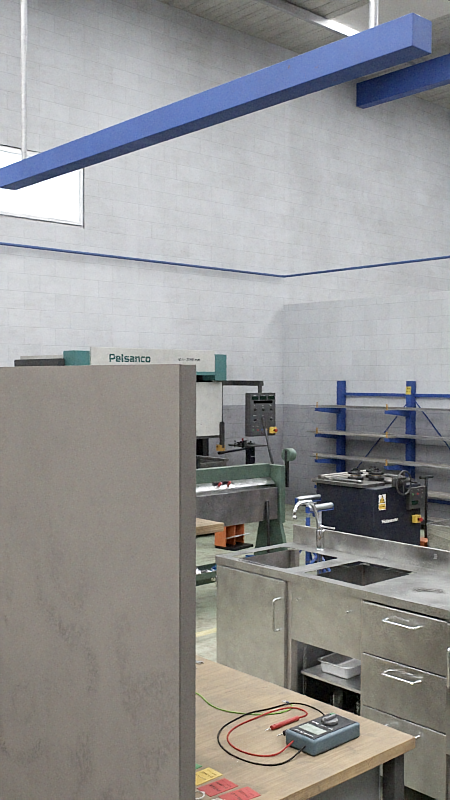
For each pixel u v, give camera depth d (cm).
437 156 1503.8
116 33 1051.0
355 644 381.2
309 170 1286.5
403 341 1099.5
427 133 1482.6
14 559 217.8
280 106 1242.6
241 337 1201.7
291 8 1091.5
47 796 207.6
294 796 192.2
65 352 870.8
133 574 179.8
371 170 1383.7
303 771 202.5
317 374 1209.3
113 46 1048.5
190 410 169.5
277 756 210.5
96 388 188.9
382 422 1126.4
